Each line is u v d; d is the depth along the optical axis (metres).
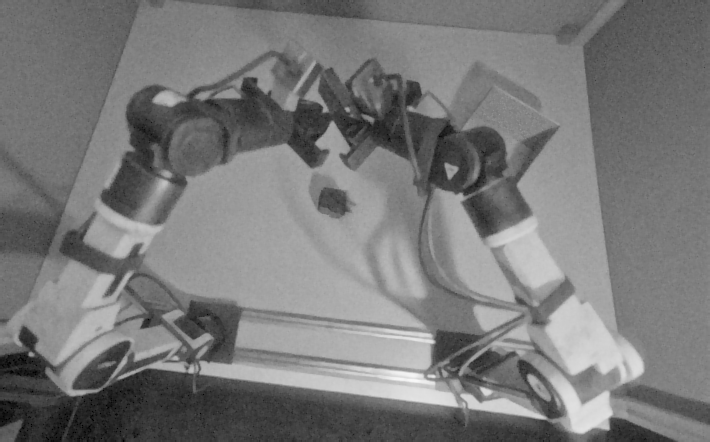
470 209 0.326
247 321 0.747
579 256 0.793
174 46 0.968
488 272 0.781
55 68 0.767
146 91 0.271
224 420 1.358
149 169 0.295
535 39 0.979
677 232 0.642
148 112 0.261
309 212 0.822
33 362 1.347
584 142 0.881
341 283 0.773
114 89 0.924
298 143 0.373
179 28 0.987
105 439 1.341
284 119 0.354
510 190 0.307
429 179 0.363
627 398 0.695
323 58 0.957
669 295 0.644
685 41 0.679
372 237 0.804
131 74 0.939
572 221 0.818
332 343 0.734
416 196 0.835
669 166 0.672
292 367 0.702
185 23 0.992
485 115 0.881
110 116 0.899
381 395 0.707
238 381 1.401
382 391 0.709
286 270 0.781
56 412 1.136
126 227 0.271
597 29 0.915
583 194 0.838
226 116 0.288
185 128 0.252
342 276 0.777
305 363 0.707
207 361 0.694
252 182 0.845
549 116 0.904
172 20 0.995
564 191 0.841
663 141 0.691
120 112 0.903
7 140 0.683
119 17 0.940
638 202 0.728
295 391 1.391
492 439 1.345
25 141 0.716
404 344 0.734
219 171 0.853
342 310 0.755
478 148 0.307
